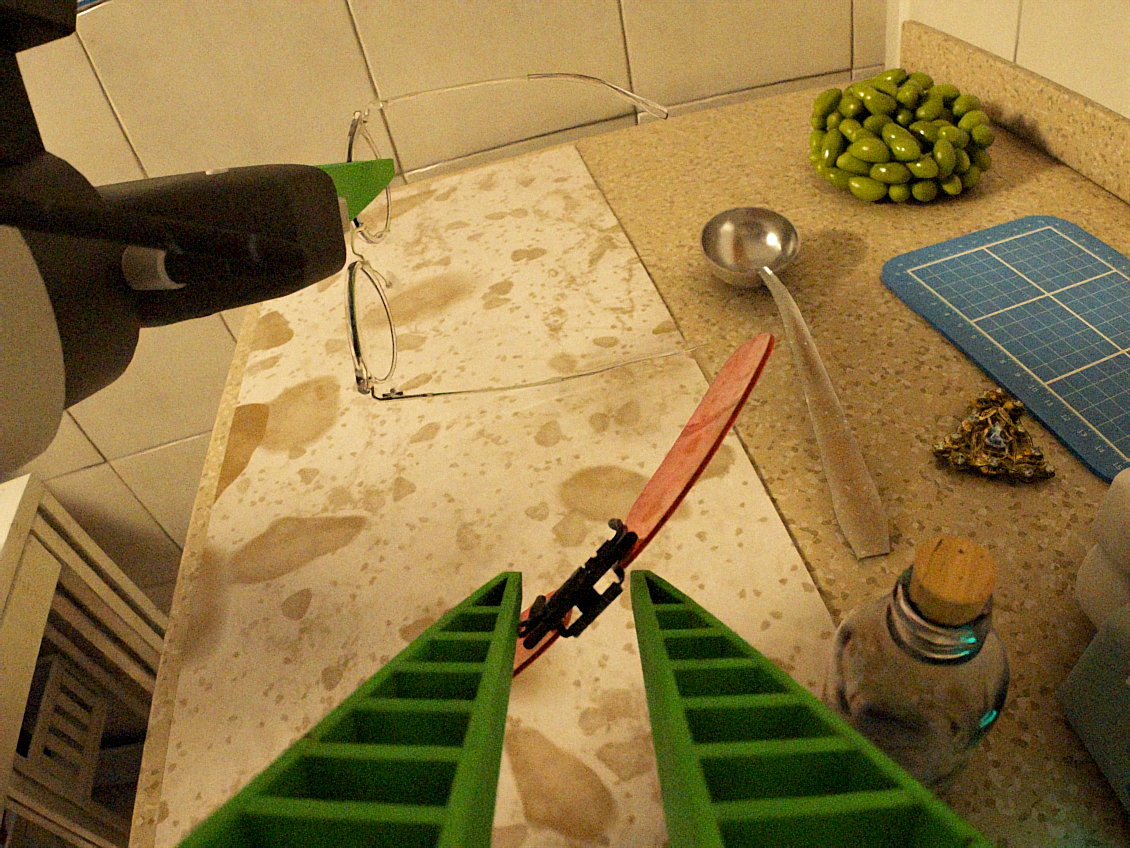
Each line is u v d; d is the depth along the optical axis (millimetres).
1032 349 298
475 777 92
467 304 409
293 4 480
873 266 369
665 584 168
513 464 309
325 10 487
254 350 419
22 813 633
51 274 132
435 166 583
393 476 317
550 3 515
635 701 222
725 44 558
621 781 204
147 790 225
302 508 313
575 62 548
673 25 541
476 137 574
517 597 164
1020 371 290
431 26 510
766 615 235
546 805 203
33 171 136
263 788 88
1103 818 165
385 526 296
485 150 584
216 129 526
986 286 336
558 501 289
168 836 210
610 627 243
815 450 285
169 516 774
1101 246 344
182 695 251
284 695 245
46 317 125
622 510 280
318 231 174
